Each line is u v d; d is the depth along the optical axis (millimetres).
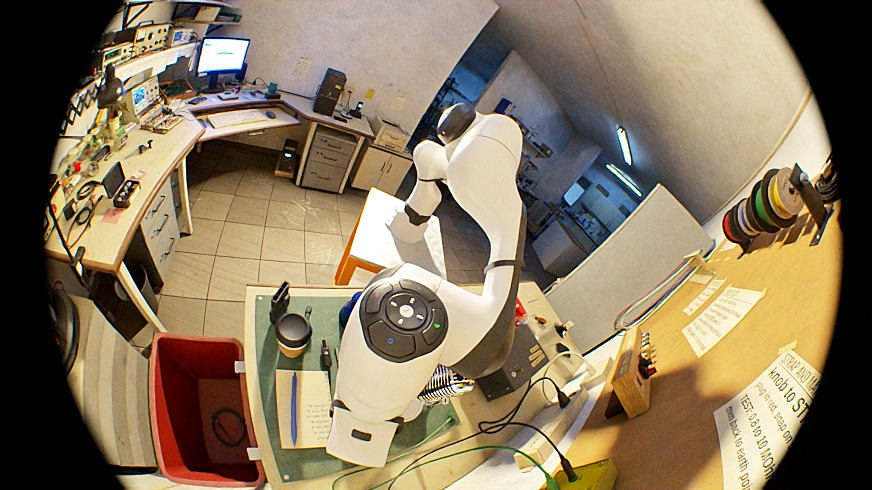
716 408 78
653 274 855
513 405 562
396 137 2216
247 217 1390
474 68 6103
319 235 1745
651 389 233
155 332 511
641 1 481
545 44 1944
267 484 420
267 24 1041
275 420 257
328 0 1141
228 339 331
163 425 118
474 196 314
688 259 548
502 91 3255
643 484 77
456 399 496
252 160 1787
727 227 278
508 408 546
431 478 317
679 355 246
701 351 188
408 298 170
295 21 1161
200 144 1302
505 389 493
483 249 3248
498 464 347
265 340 346
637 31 744
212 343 304
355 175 2322
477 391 544
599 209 5550
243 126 1065
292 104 1488
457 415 461
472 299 255
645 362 253
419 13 1558
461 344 224
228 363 378
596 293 1086
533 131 4184
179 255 844
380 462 162
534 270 3825
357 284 1353
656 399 196
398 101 2270
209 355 323
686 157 1461
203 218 1107
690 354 214
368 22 1471
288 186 1887
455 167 323
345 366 155
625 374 232
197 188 1178
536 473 240
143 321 471
